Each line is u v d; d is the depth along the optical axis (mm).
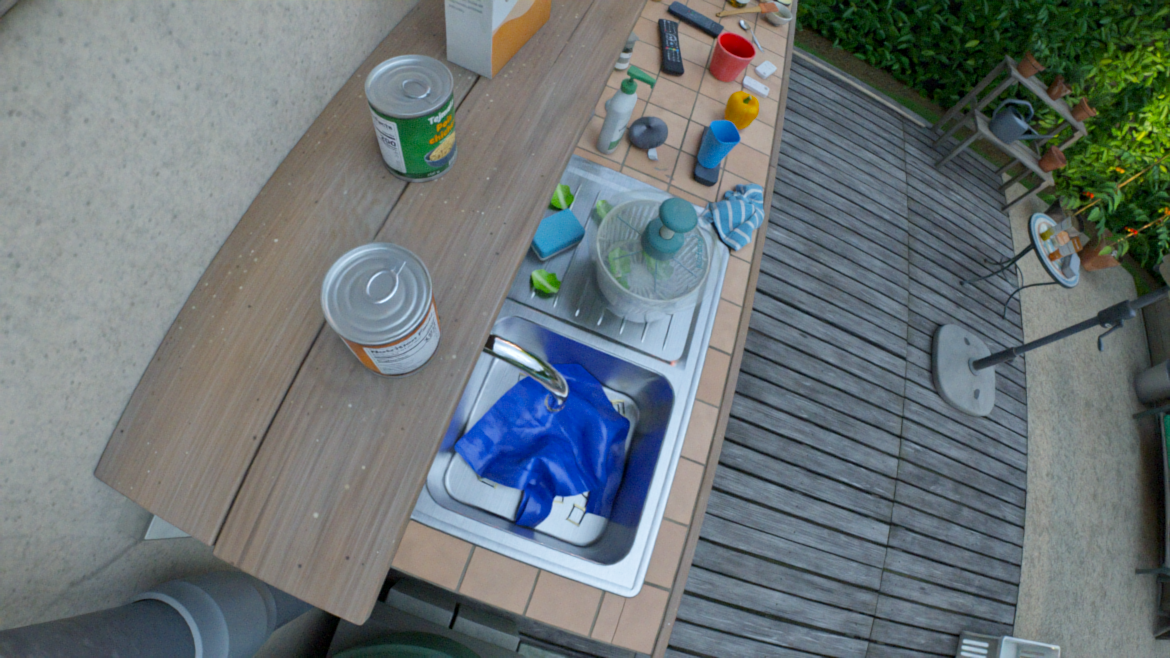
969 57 2577
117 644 235
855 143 2573
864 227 2340
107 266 252
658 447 845
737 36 1141
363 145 409
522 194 418
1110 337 2586
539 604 716
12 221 175
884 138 2652
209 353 327
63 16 157
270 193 378
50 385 230
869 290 2200
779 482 1794
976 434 2045
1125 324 2694
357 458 323
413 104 337
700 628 1562
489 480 920
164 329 325
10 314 190
